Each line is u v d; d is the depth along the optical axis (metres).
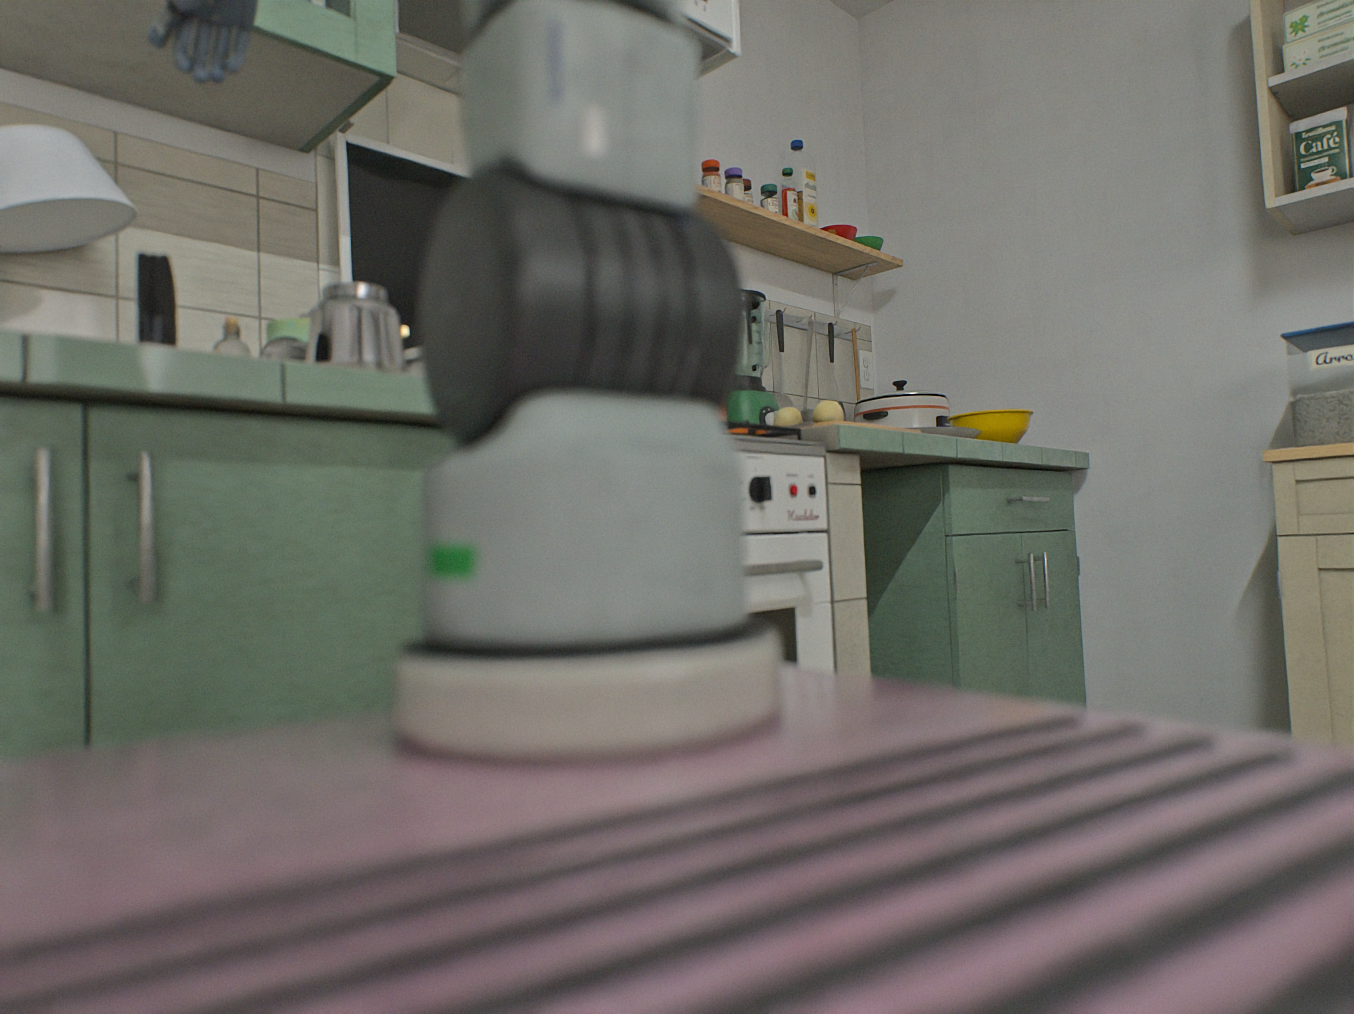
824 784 0.306
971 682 1.833
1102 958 0.170
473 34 0.447
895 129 2.686
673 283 0.409
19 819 0.304
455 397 0.418
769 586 1.369
